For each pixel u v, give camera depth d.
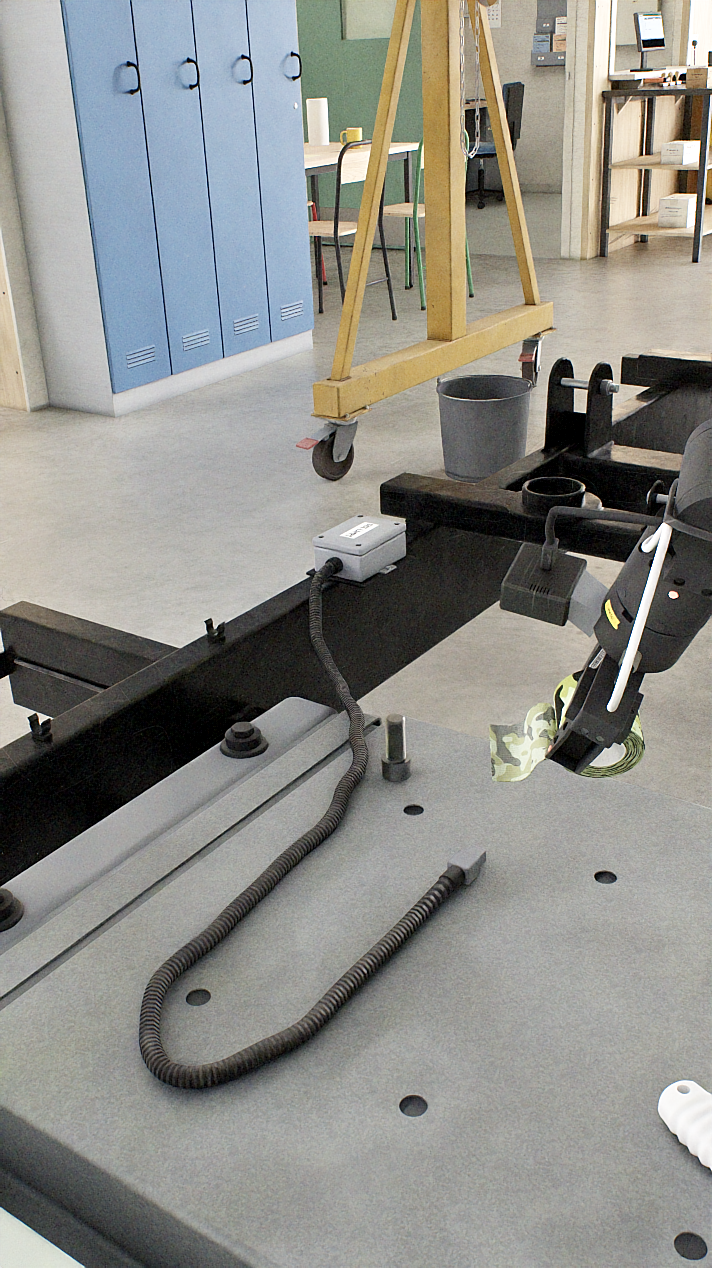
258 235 5.066
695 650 2.708
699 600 0.684
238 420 4.548
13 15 4.195
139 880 1.115
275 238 5.156
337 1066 0.891
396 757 1.227
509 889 1.068
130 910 1.081
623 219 7.635
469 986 0.960
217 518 3.610
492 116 4.179
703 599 0.683
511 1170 0.802
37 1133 0.861
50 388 4.814
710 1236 0.752
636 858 1.101
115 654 1.617
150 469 4.064
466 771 1.245
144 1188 0.804
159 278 4.665
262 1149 0.826
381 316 6.137
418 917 1.018
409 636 1.845
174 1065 0.877
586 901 1.049
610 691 0.723
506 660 2.707
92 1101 0.870
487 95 4.133
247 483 3.887
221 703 1.508
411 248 6.722
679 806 1.172
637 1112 0.841
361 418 4.496
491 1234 0.760
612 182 7.400
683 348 5.237
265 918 1.047
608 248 7.552
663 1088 0.859
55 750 1.294
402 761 1.229
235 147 4.844
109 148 4.333
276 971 0.986
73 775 1.325
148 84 4.414
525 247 4.504
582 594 0.744
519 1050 0.897
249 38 4.777
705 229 7.169
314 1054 0.902
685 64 7.882
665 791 2.215
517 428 3.726
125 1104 0.867
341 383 3.731
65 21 4.076
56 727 1.327
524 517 1.700
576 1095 0.857
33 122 4.329
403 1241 0.758
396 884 1.081
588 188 7.180
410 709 2.529
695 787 2.222
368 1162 0.813
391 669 1.823
